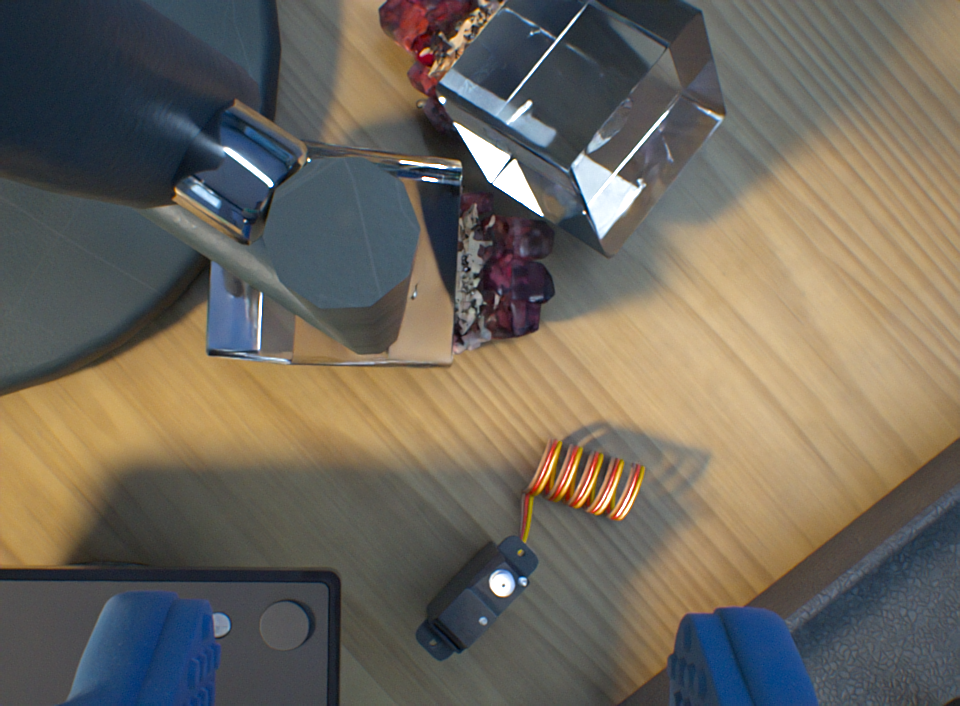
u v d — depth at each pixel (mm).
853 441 296
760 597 289
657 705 272
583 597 291
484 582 262
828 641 291
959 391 298
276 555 287
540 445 291
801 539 295
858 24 298
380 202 85
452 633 261
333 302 85
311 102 289
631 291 293
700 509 293
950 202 298
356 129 290
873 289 297
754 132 296
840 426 296
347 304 85
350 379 289
